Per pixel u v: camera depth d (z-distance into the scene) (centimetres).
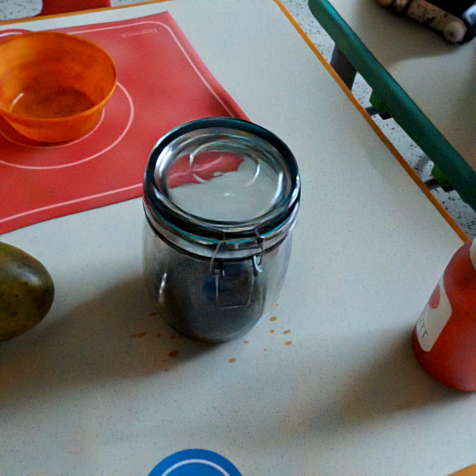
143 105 67.7
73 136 62.9
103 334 51.5
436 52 77.6
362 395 50.3
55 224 57.7
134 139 64.5
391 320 54.6
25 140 63.3
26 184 60.0
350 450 47.6
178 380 49.7
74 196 59.6
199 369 50.4
